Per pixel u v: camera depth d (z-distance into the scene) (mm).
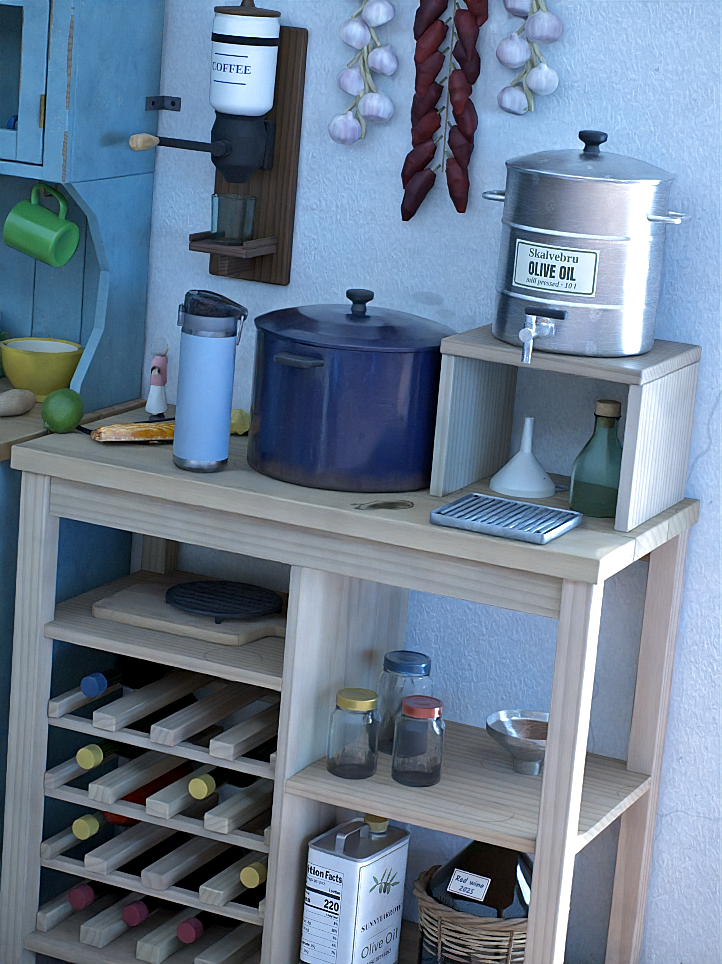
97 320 3858
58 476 3569
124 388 3945
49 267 4018
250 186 3837
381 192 3765
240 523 3481
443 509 3381
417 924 3933
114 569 4014
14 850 3740
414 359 3455
